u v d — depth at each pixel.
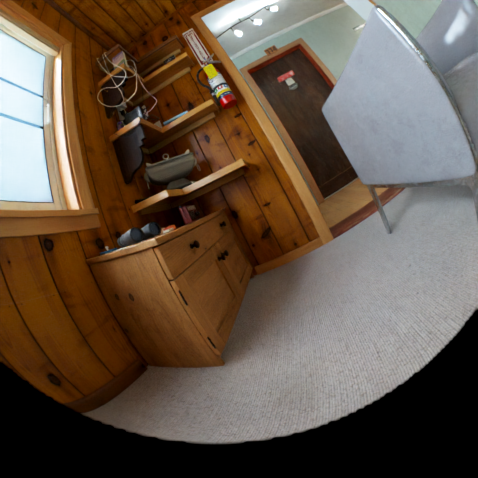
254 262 1.171
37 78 0.873
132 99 1.662
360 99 0.544
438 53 0.477
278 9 2.436
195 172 1.423
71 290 0.442
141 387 0.263
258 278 1.069
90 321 0.410
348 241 0.904
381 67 0.383
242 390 0.227
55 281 0.414
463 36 0.313
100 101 1.258
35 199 0.603
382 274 0.460
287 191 1.230
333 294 0.540
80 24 1.334
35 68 0.876
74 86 1.046
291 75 2.820
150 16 1.740
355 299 0.433
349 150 0.794
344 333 0.309
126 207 0.993
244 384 0.252
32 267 0.371
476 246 0.162
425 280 0.268
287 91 2.787
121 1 1.429
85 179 0.807
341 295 0.504
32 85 0.821
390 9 1.173
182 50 1.705
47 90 0.924
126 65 1.337
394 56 0.322
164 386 0.278
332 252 0.899
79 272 0.522
